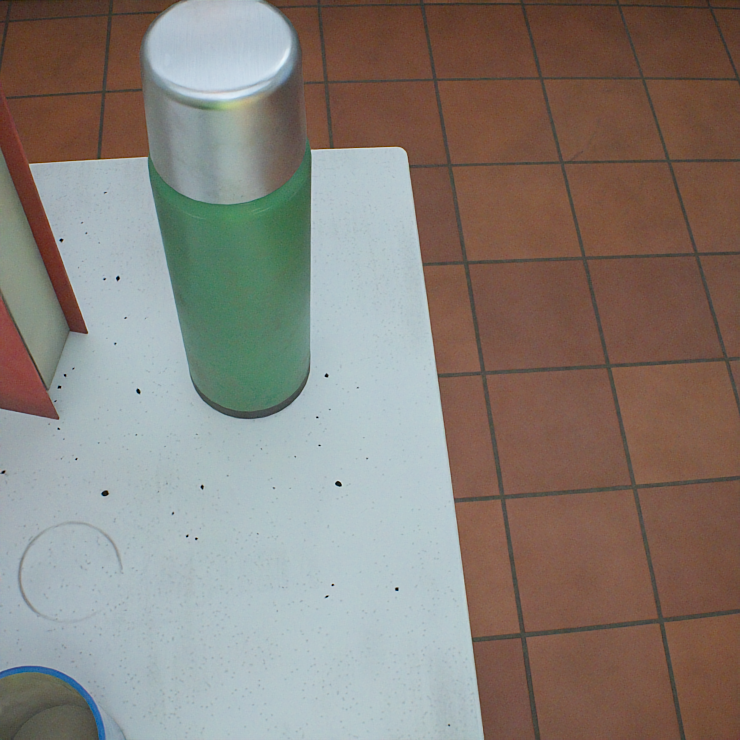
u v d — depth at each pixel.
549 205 1.702
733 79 1.880
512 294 1.613
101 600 0.617
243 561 0.635
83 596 0.618
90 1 1.877
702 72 1.882
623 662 1.343
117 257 0.737
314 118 1.763
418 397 0.697
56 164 0.775
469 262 1.637
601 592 1.389
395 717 0.595
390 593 0.631
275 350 0.610
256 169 0.464
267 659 0.607
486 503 1.443
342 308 0.728
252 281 0.536
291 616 0.621
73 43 1.822
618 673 1.335
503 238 1.664
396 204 0.774
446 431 1.493
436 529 0.653
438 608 0.628
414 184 1.706
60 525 0.639
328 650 0.612
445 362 1.547
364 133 1.753
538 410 1.518
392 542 0.647
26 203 0.574
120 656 0.602
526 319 1.592
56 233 0.744
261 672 0.603
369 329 0.721
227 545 0.640
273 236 0.510
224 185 0.467
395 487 0.665
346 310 0.727
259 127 0.442
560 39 1.896
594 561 1.410
